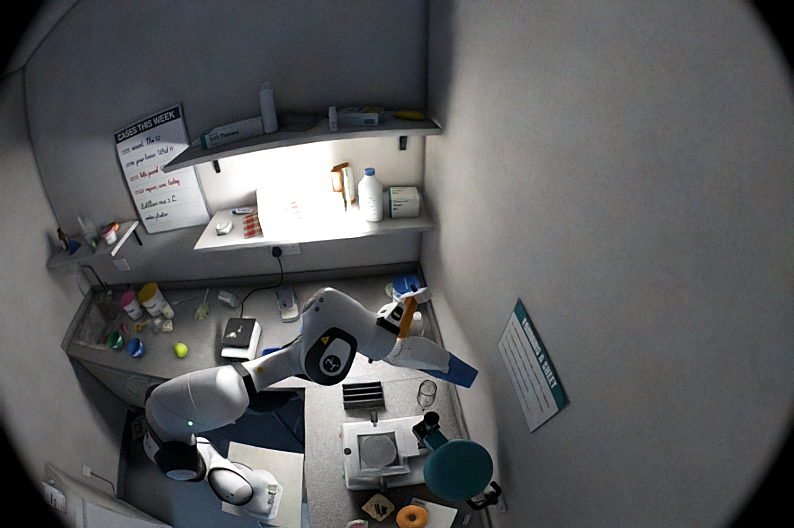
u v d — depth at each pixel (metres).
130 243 1.098
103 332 1.144
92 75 0.509
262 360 0.512
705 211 0.126
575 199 0.311
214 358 1.028
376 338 0.526
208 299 1.297
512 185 0.473
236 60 0.752
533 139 0.383
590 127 0.257
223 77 0.778
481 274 0.661
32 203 0.557
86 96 0.552
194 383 0.351
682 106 0.124
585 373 0.294
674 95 0.129
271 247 1.273
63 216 0.836
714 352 0.108
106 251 0.821
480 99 0.539
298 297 1.340
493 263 0.589
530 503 0.364
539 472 0.362
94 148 0.728
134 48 0.550
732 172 0.089
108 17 0.370
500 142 0.491
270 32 0.718
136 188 0.926
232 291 1.353
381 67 0.877
